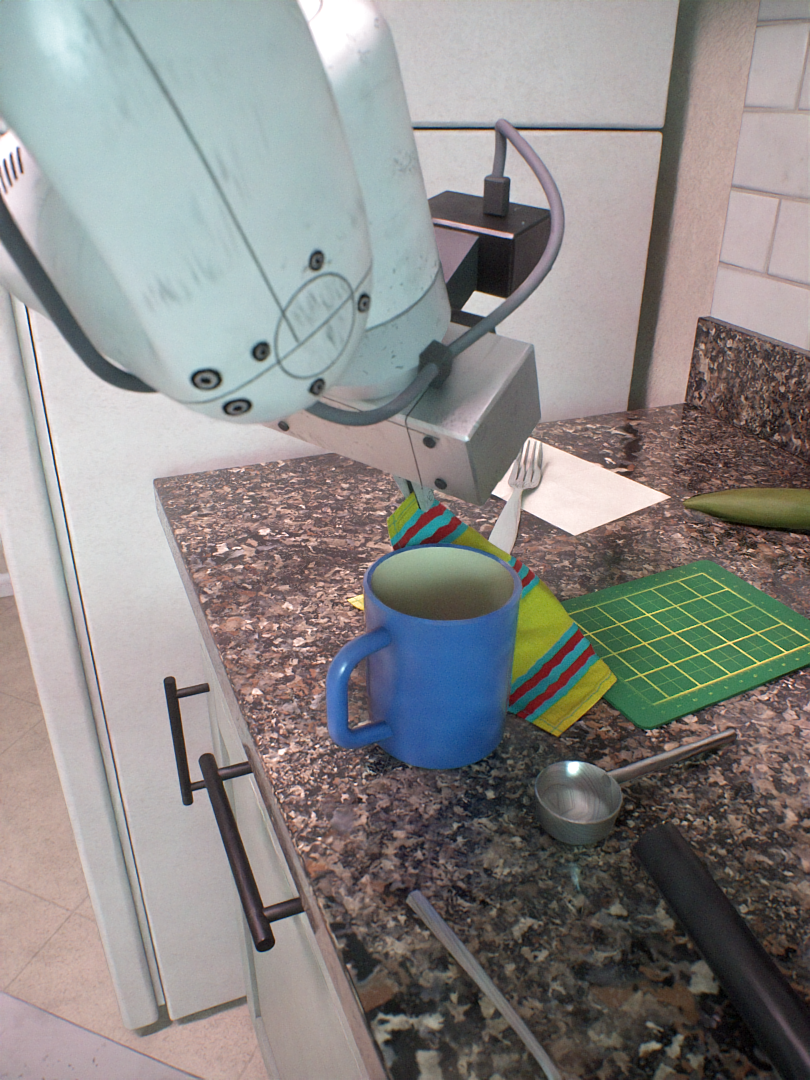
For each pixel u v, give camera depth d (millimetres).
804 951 359
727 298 926
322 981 558
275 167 195
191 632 944
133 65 165
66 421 791
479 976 336
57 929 1394
